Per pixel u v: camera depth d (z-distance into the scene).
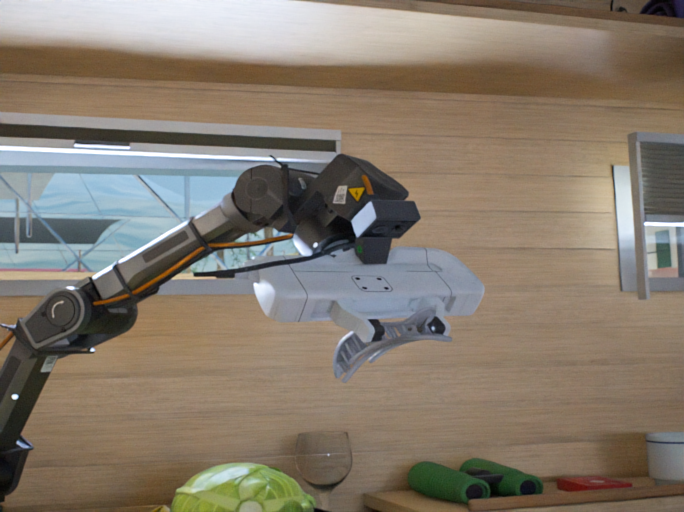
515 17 1.269
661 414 1.638
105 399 1.431
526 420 1.580
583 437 1.605
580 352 1.618
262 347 1.494
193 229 1.048
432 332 0.885
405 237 1.571
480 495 1.357
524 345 1.596
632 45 1.380
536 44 1.367
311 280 0.885
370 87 1.575
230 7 1.193
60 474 1.403
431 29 1.292
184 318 1.477
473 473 1.413
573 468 1.589
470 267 1.591
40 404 1.409
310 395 1.503
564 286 1.631
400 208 0.887
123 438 1.430
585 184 1.660
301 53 1.385
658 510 1.389
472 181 1.611
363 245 0.910
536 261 1.620
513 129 1.640
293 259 0.894
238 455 1.471
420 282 0.925
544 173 1.644
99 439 1.422
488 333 1.584
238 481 1.200
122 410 1.434
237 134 1.489
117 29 1.266
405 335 0.867
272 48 1.360
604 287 1.648
